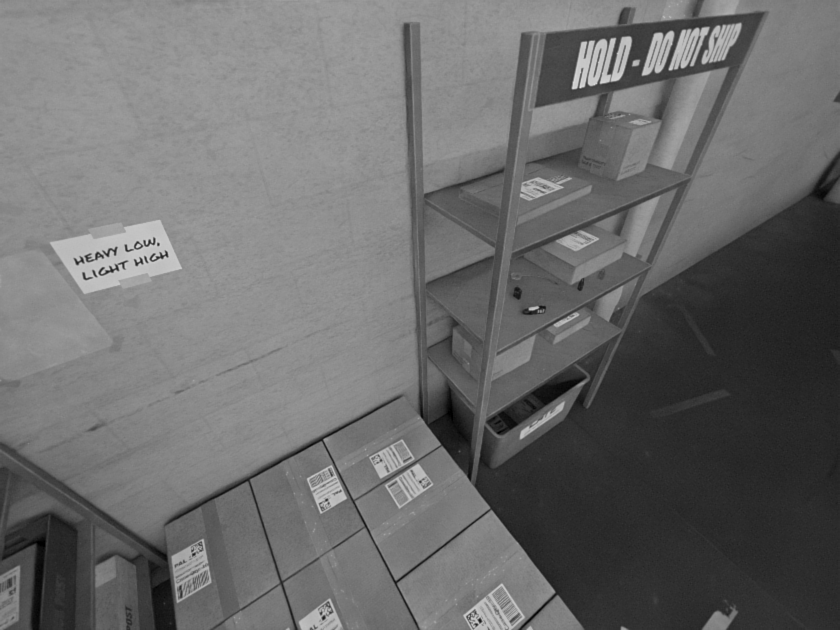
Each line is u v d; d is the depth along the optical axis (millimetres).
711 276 3069
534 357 1626
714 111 1146
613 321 2691
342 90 913
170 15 680
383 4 861
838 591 1474
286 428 1464
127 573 1291
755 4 1662
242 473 1465
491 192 1126
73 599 997
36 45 612
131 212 810
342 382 1501
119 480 1165
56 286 806
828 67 2519
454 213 1096
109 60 668
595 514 1719
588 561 1579
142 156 769
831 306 2757
